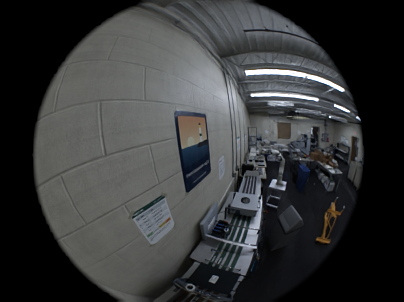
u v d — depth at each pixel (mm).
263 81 2068
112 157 284
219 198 1303
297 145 4190
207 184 949
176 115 555
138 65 290
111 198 270
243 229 869
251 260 482
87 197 184
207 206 987
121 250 237
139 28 157
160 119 464
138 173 382
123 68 237
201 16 317
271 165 4301
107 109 242
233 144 1808
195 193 774
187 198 687
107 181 264
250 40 672
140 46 245
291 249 684
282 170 1665
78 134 161
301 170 2001
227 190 1577
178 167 599
